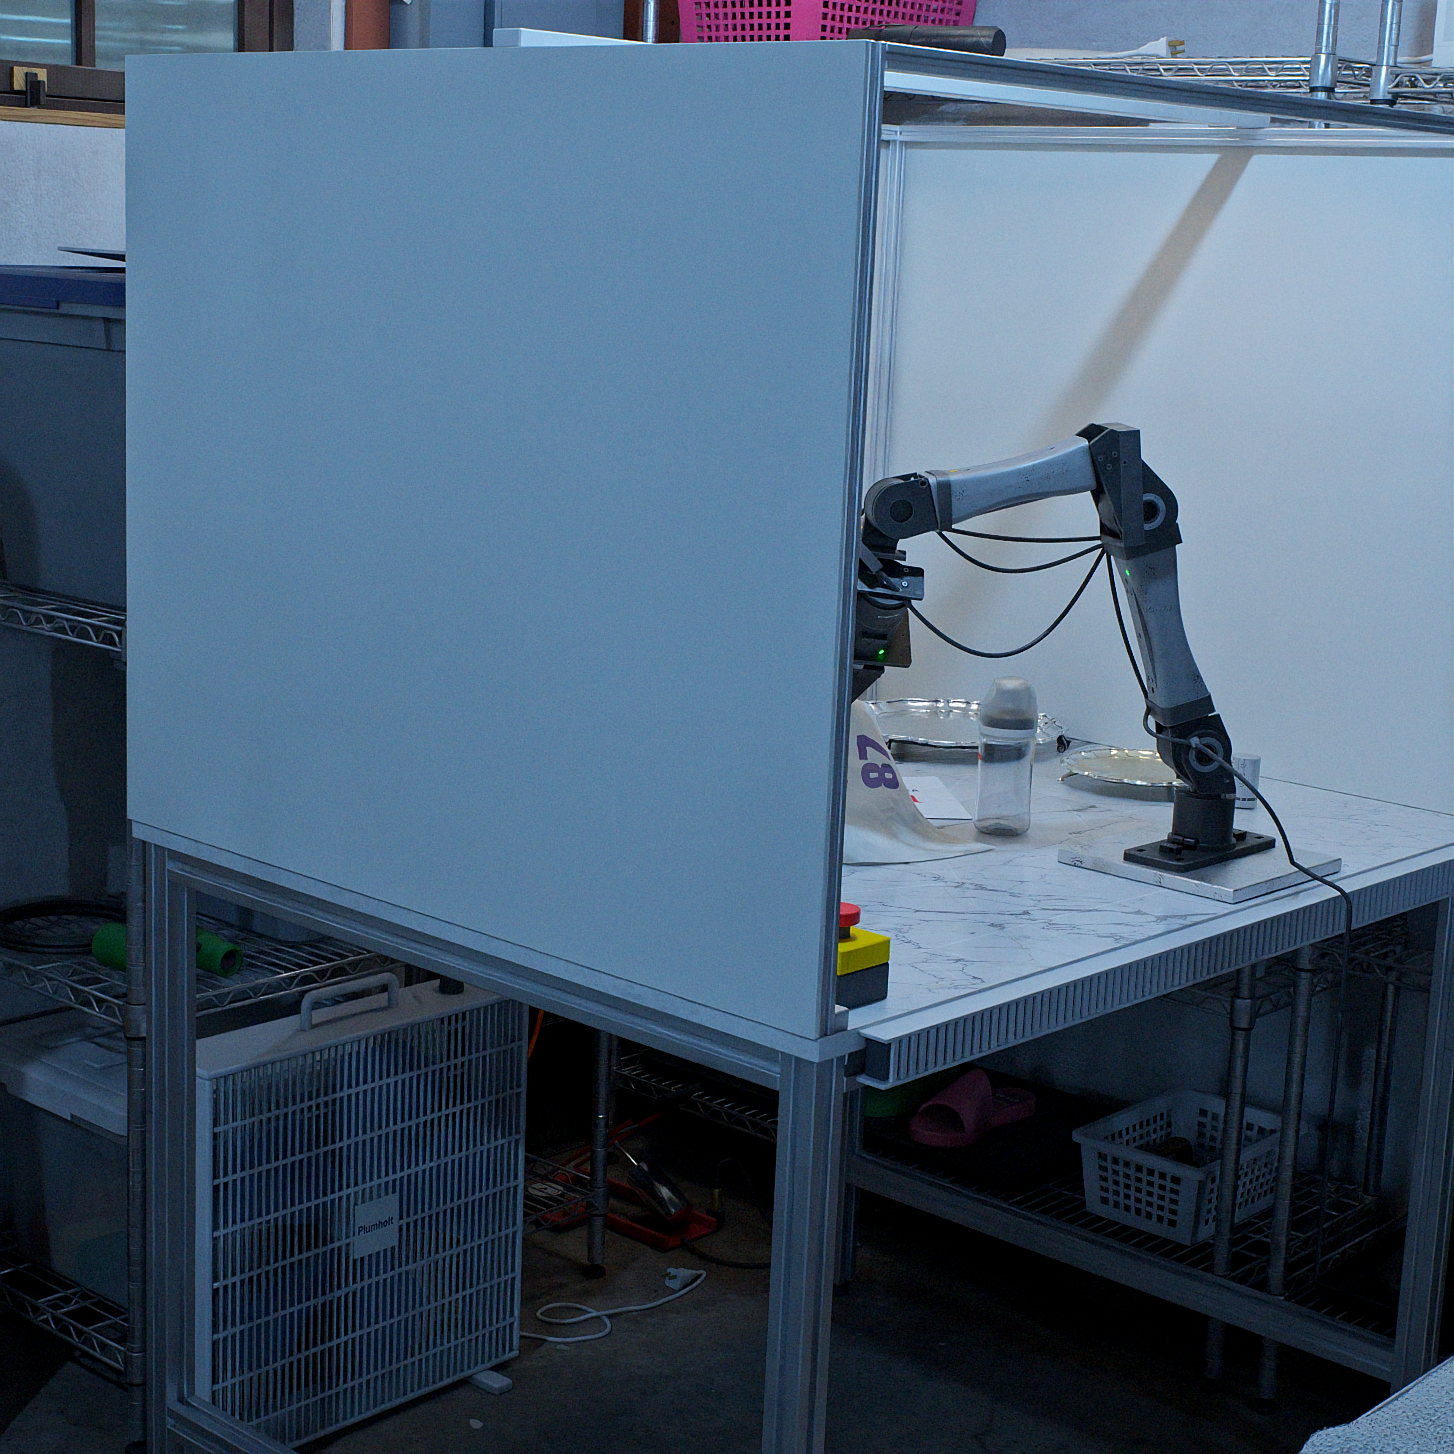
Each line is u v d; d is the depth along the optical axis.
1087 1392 3.437
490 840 2.310
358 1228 3.172
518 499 2.233
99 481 3.028
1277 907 2.560
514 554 2.244
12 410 3.122
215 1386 3.039
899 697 3.558
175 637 2.608
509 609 2.257
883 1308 3.677
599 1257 3.735
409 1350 3.276
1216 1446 3.299
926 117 4.135
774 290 2.003
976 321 3.394
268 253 2.433
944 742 3.141
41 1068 3.226
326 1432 3.188
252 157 2.433
